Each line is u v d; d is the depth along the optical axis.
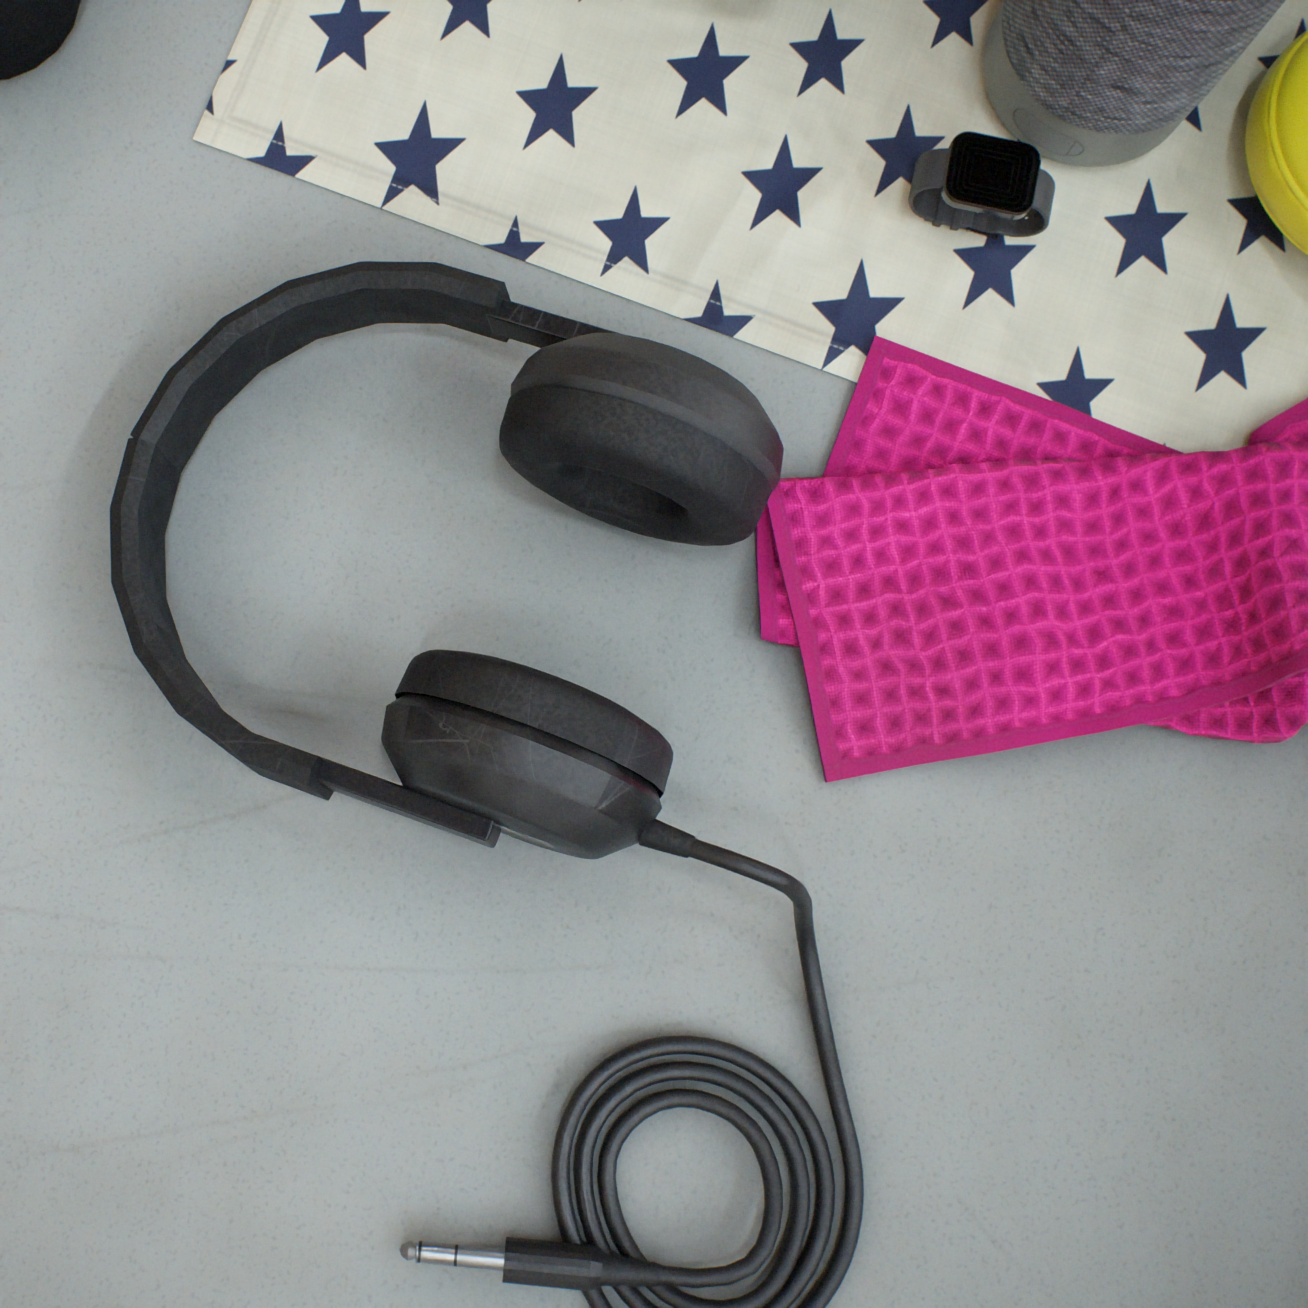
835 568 0.653
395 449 0.671
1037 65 0.644
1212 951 0.644
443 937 0.642
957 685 0.646
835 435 0.674
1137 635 0.653
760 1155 0.621
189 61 0.695
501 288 0.632
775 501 0.656
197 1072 0.634
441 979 0.640
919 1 0.701
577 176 0.688
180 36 0.697
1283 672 0.632
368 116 0.692
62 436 0.671
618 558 0.665
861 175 0.690
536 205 0.686
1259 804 0.653
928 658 0.647
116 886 0.644
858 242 0.685
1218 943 0.645
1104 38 0.606
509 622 0.661
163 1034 0.636
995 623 0.649
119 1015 0.637
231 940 0.642
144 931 0.642
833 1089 0.628
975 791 0.653
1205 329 0.681
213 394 0.656
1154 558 0.659
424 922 0.643
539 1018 0.638
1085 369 0.678
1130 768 0.654
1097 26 0.604
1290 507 0.646
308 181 0.687
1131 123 0.647
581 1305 0.623
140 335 0.677
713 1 0.701
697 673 0.659
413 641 0.660
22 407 0.673
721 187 0.688
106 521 0.666
